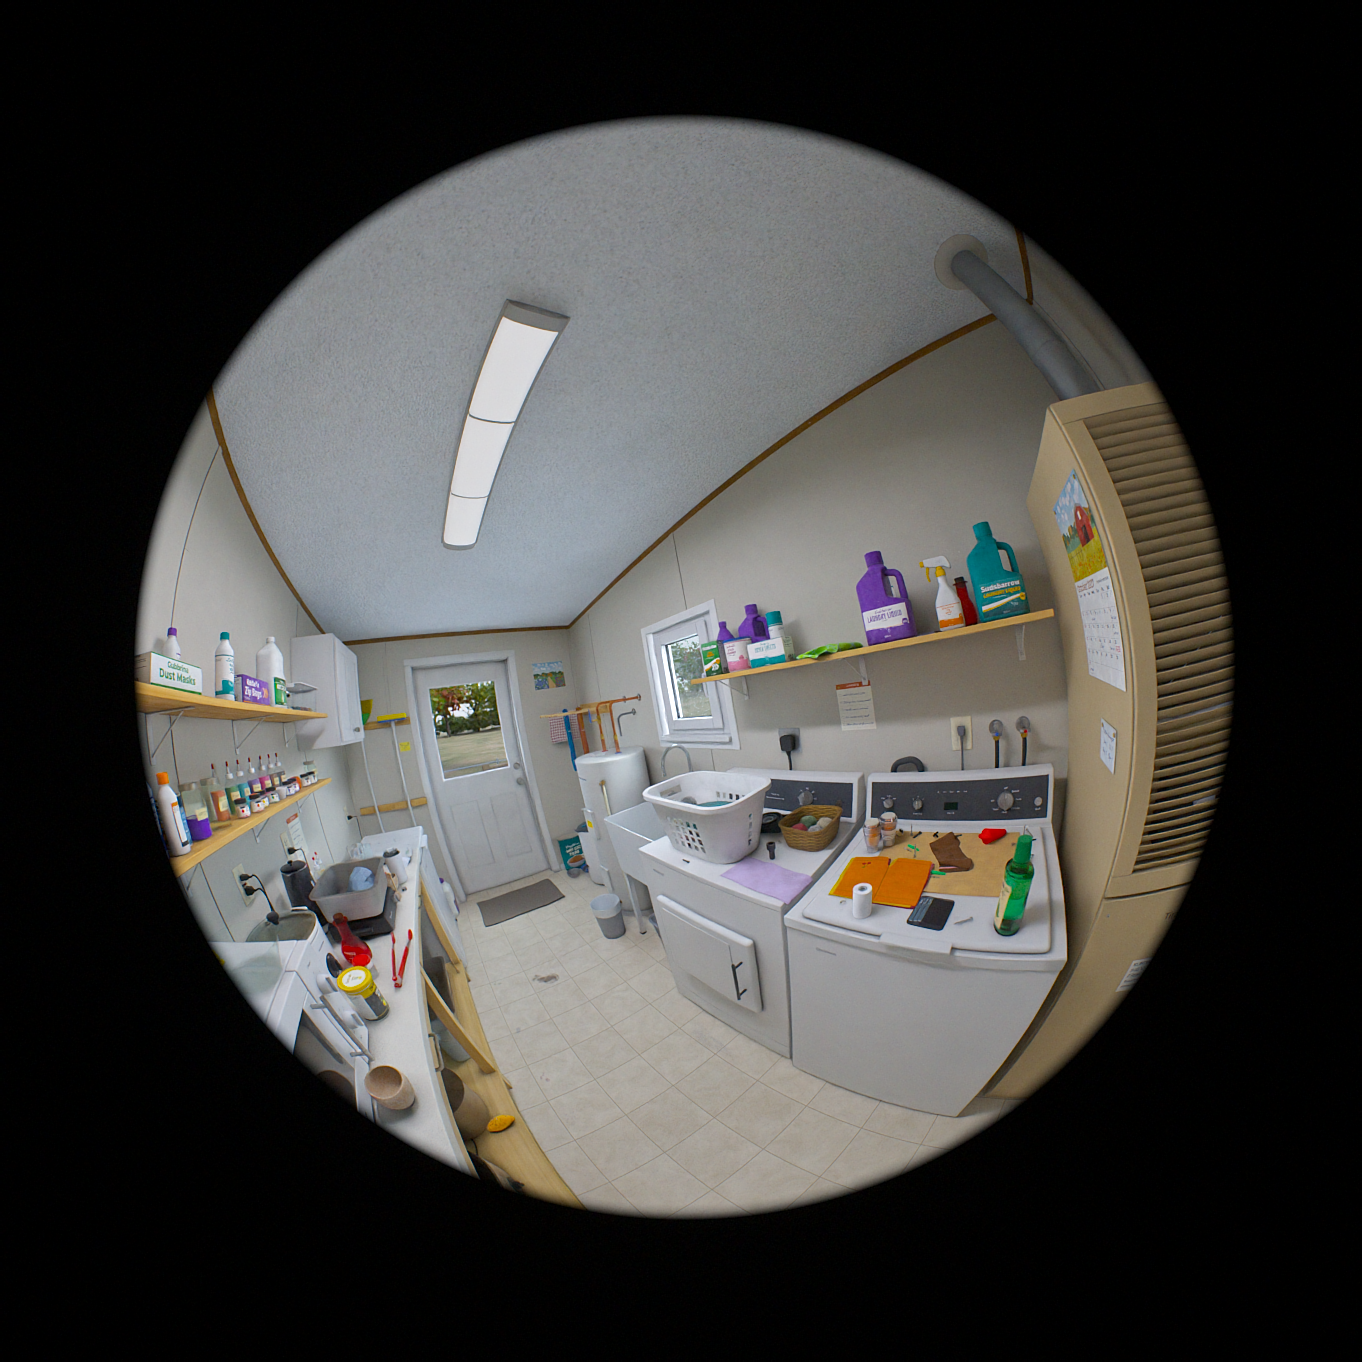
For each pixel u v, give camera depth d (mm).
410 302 321
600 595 2627
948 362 683
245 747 509
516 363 636
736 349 801
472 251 273
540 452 1079
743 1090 584
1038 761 698
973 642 874
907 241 300
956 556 880
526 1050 769
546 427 967
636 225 336
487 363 605
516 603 2342
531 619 2743
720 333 731
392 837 1498
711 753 1868
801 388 1005
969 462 766
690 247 422
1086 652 430
